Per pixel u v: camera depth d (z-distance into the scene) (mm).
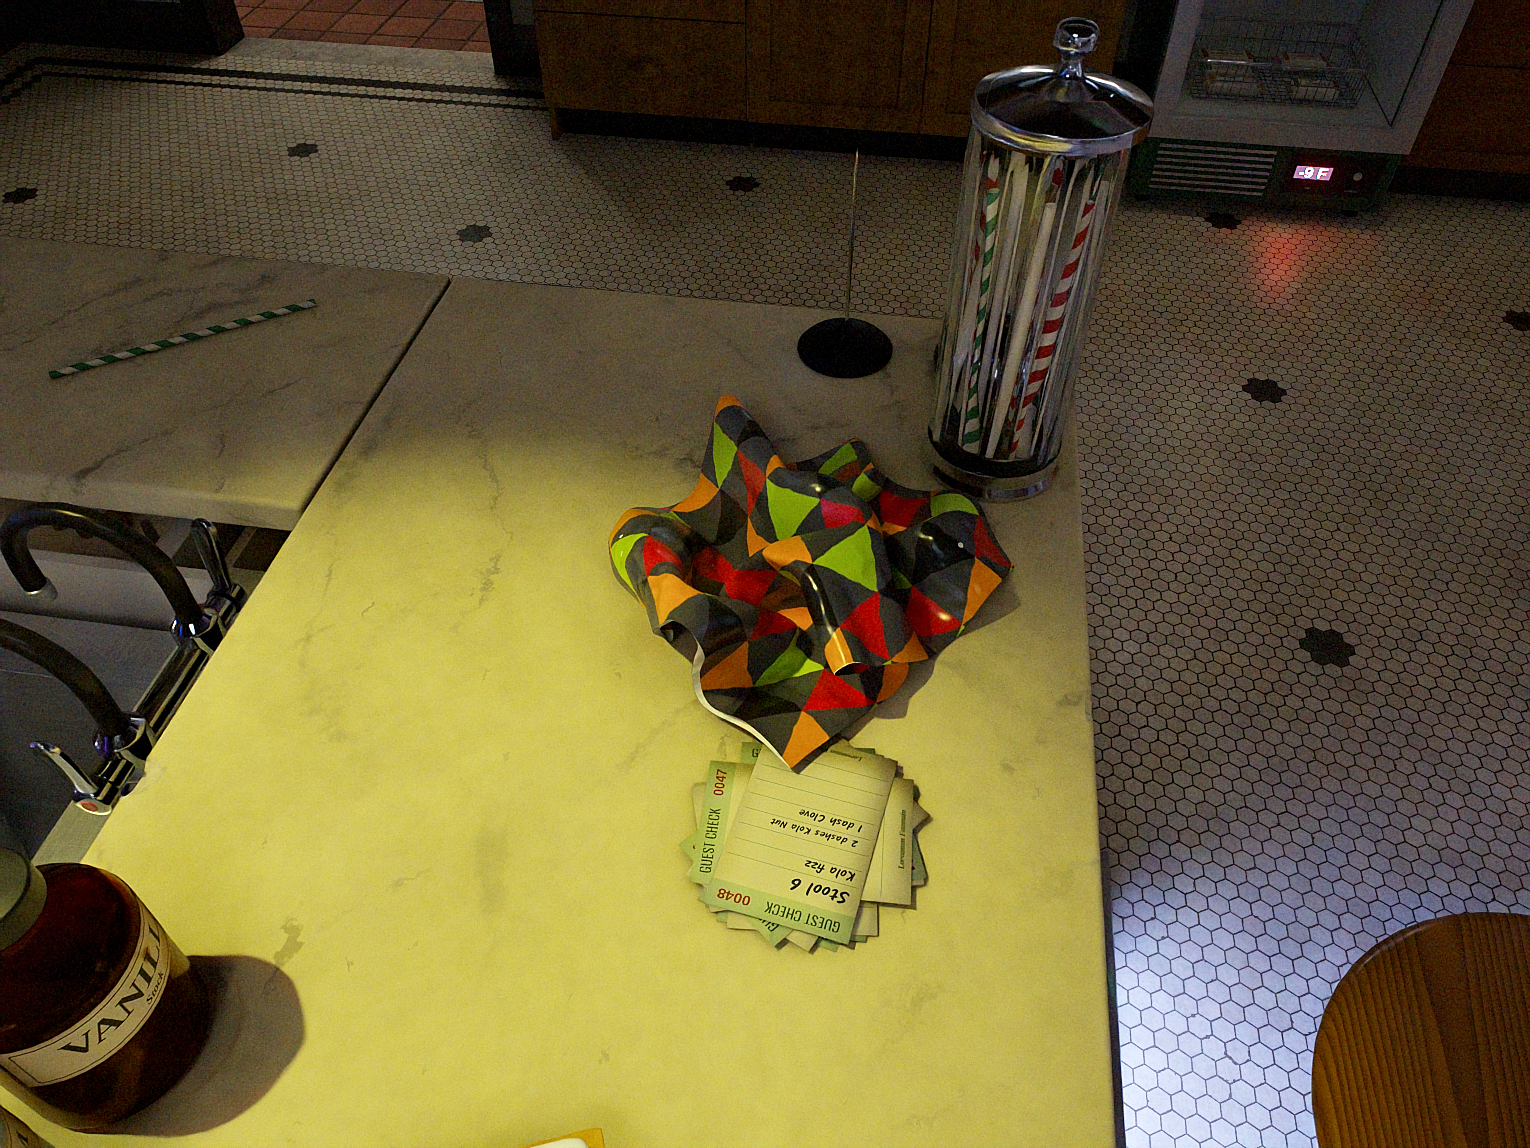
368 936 543
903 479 772
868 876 559
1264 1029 1463
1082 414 2342
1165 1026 1465
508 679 652
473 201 2957
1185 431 2304
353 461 785
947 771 609
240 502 760
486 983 527
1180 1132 1376
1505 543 2081
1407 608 1969
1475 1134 726
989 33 2803
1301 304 2625
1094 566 2039
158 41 3602
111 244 2806
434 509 751
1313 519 2124
